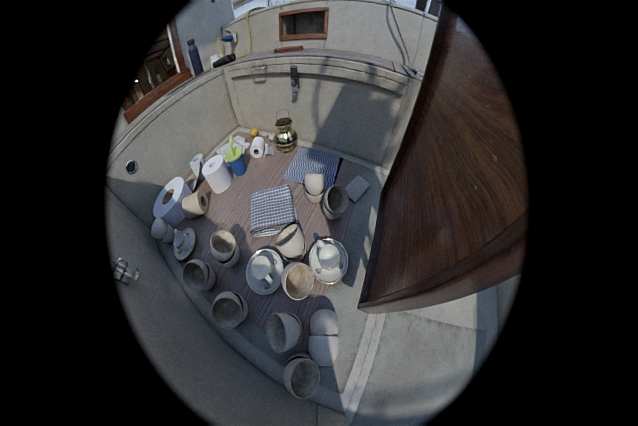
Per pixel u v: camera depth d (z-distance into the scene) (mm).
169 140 515
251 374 246
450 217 115
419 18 420
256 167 711
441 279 84
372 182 661
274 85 649
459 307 343
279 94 679
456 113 121
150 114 364
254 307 384
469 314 318
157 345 110
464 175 101
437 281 88
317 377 239
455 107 123
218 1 610
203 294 383
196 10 506
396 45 594
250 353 310
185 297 346
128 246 215
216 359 213
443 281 81
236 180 664
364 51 704
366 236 518
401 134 562
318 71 515
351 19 593
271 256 459
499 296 302
